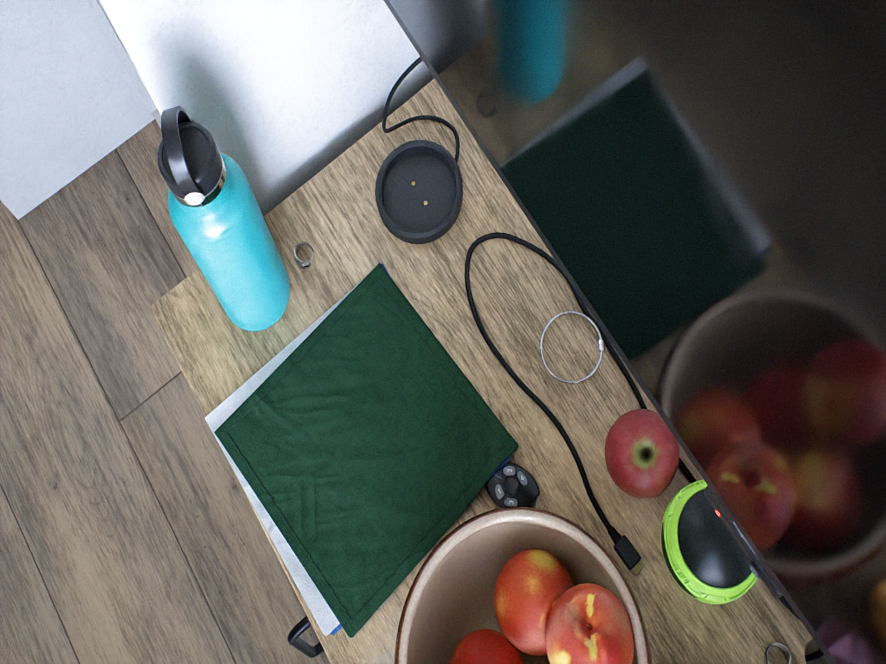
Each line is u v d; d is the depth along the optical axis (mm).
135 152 1858
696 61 415
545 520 876
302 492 1009
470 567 931
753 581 903
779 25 356
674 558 910
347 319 1058
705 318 534
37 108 1687
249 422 1034
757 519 616
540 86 581
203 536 1644
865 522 489
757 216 433
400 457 1011
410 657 893
